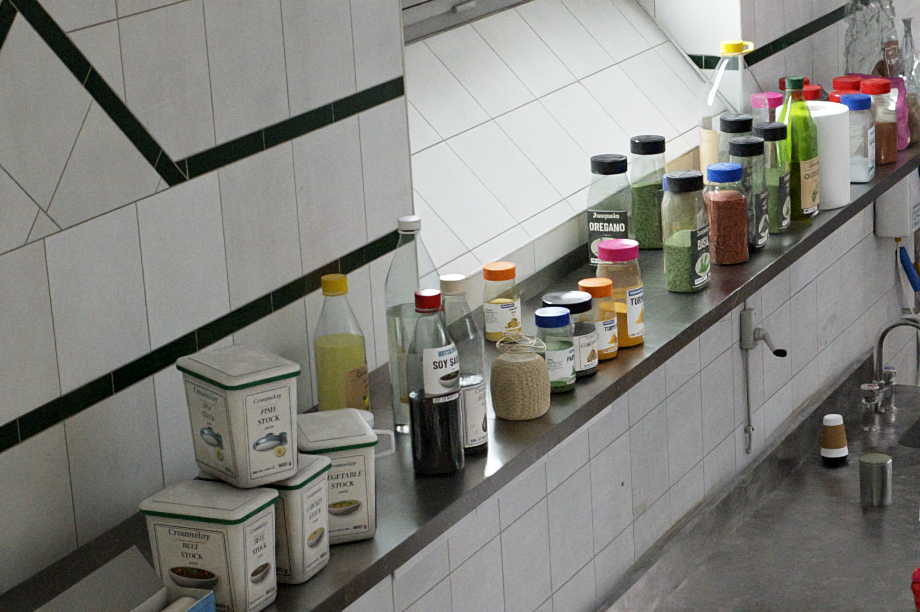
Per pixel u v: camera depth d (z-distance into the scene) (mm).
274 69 3505
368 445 3206
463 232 4238
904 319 6069
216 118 3368
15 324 2973
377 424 3718
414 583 4047
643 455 4990
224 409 2984
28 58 2959
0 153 2921
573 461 4647
